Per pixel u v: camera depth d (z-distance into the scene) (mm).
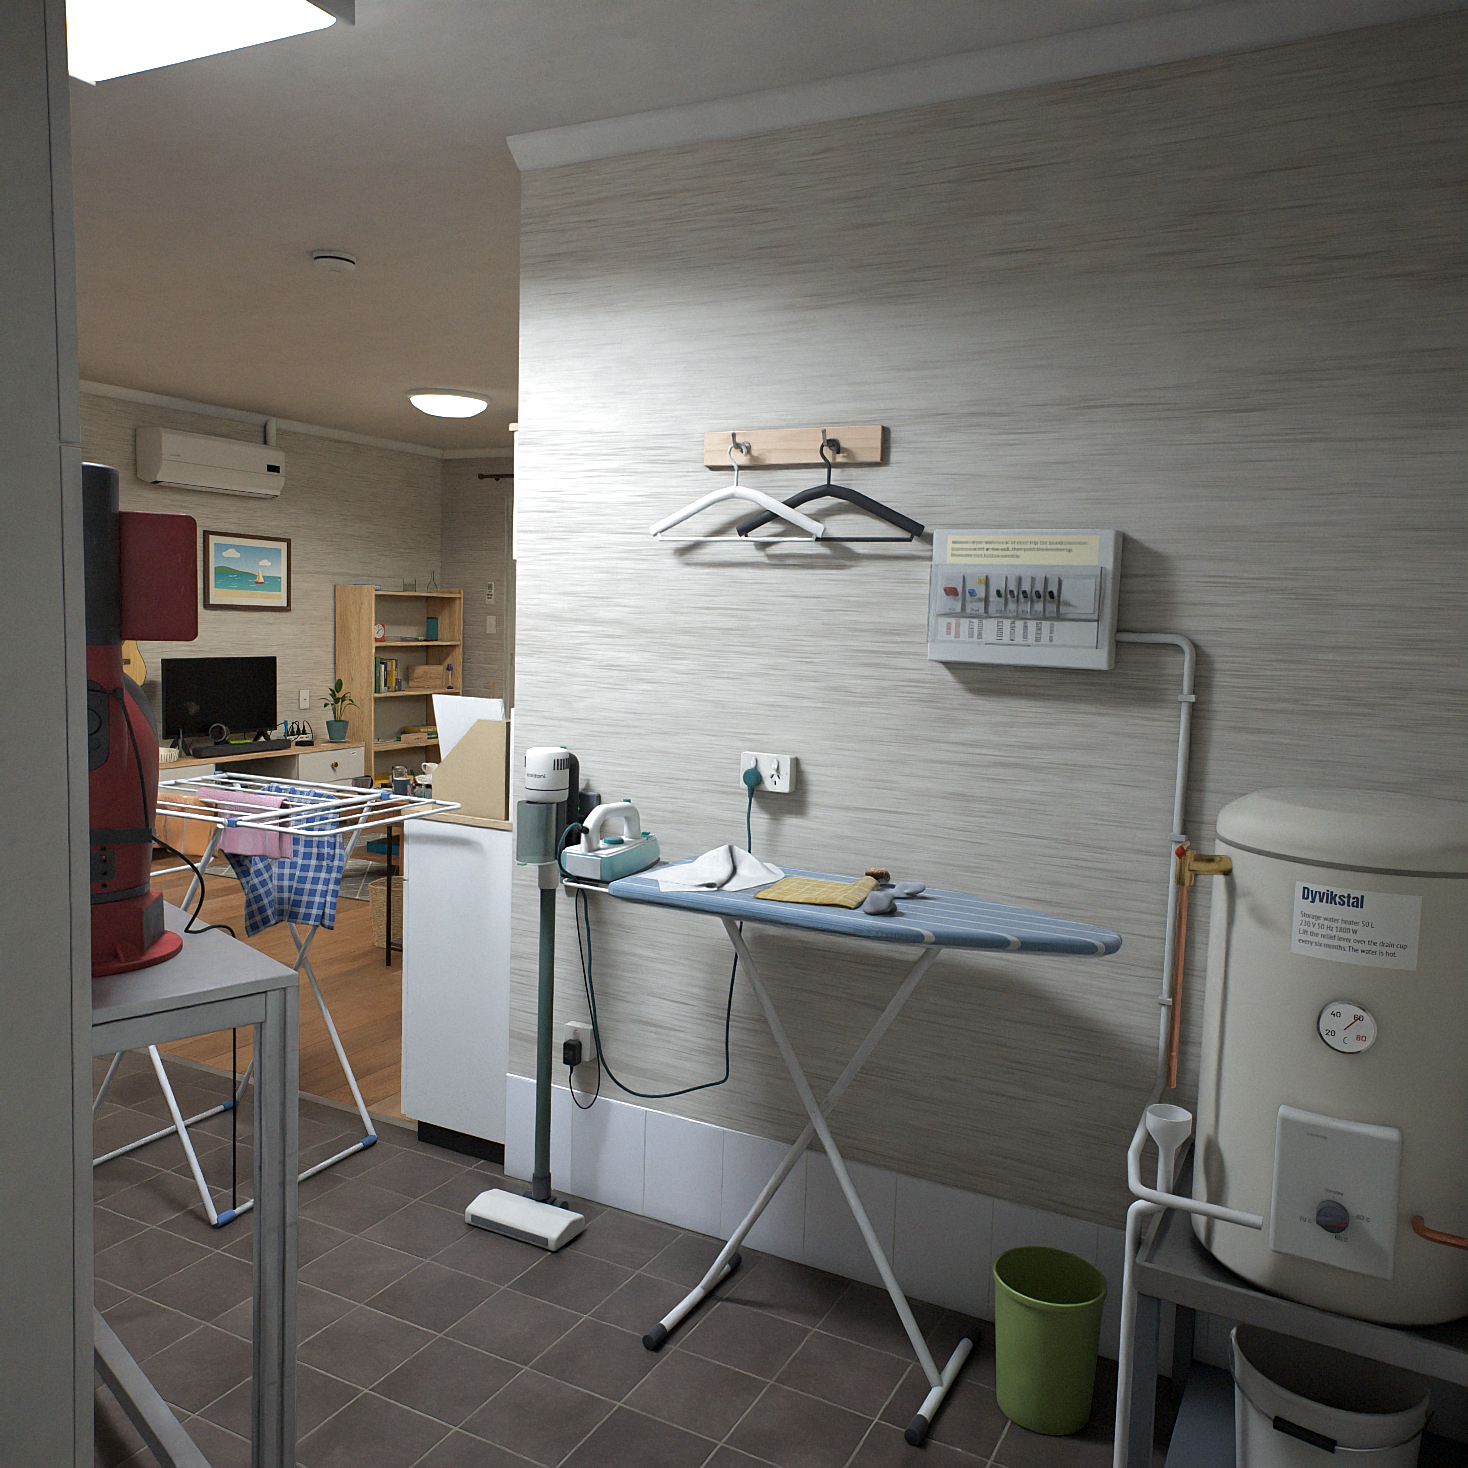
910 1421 2160
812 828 2576
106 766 1520
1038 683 2336
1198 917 2233
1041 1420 2136
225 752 6702
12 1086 1009
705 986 2725
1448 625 2022
